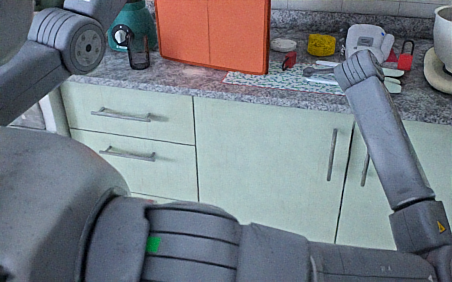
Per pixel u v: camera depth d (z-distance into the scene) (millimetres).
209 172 1408
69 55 795
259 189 1386
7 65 721
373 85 847
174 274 412
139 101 1340
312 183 1316
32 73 744
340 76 892
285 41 1500
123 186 515
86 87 1370
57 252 380
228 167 1376
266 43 1223
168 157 1424
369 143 828
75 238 410
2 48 365
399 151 790
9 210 360
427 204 739
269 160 1317
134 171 1499
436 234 711
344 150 1228
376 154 815
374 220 1322
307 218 1391
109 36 1458
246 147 1317
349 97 875
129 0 1393
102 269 419
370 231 1348
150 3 1772
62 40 783
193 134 1347
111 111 1391
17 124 1450
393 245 1351
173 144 1390
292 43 1486
